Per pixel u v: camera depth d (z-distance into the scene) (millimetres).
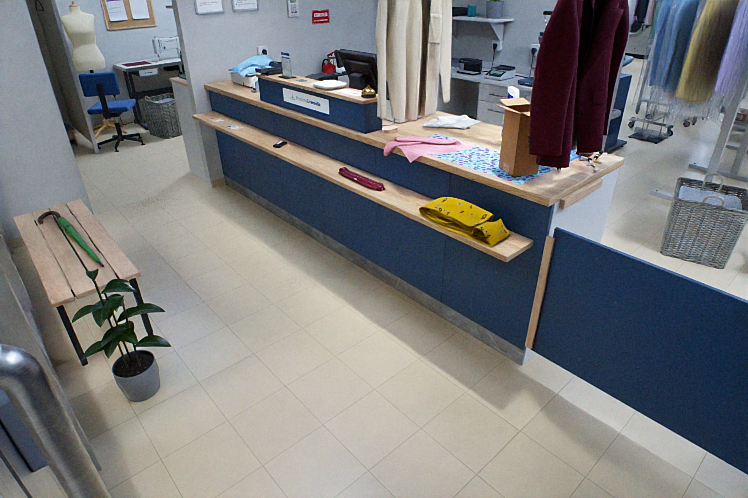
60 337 2528
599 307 1885
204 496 1742
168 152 5214
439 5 2310
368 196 2433
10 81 3019
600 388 2016
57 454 320
